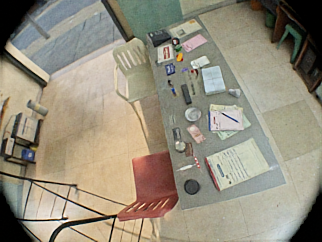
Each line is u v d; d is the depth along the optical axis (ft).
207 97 3.654
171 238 4.992
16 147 8.528
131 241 5.319
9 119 8.489
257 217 4.466
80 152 7.783
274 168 2.622
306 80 5.406
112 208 6.066
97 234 5.783
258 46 7.064
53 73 12.338
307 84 5.381
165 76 4.341
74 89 10.222
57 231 2.090
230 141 3.082
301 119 5.171
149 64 6.491
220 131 3.213
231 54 7.358
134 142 7.022
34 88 11.022
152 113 7.371
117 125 7.736
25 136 8.596
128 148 6.990
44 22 21.598
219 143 3.135
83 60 11.444
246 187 2.655
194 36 4.665
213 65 3.984
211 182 2.884
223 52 7.560
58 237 6.194
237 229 4.511
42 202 7.270
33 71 10.655
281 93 5.811
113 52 5.920
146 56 6.203
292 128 5.171
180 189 3.006
